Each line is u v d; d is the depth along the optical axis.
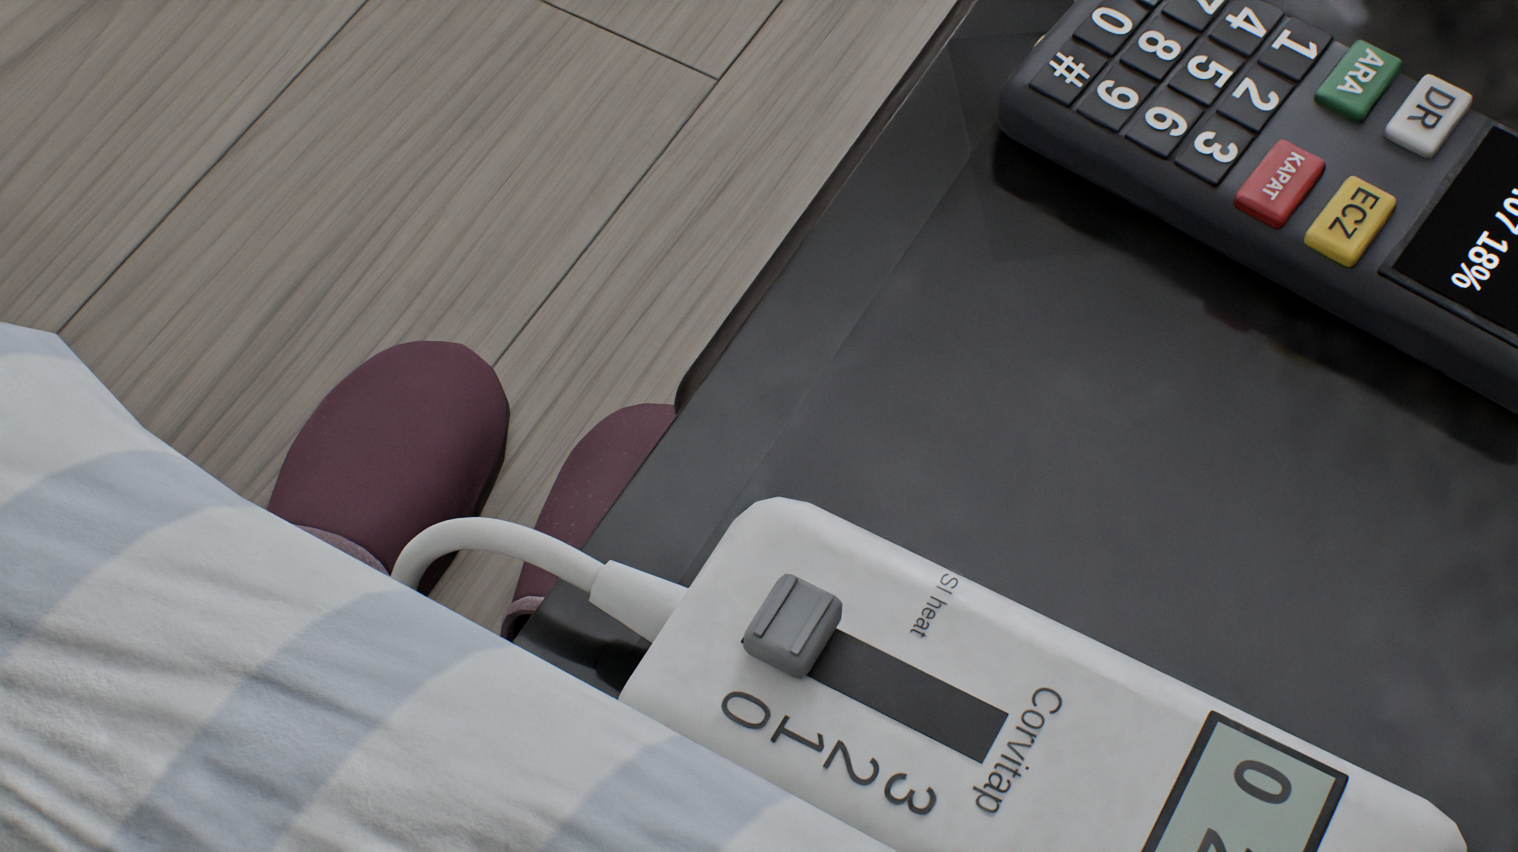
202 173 1.185
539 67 1.231
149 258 1.153
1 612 0.190
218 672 0.188
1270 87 0.464
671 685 0.375
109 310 1.134
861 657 0.378
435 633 0.200
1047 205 0.468
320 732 0.185
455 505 1.040
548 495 1.045
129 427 0.222
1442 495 0.430
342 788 0.182
